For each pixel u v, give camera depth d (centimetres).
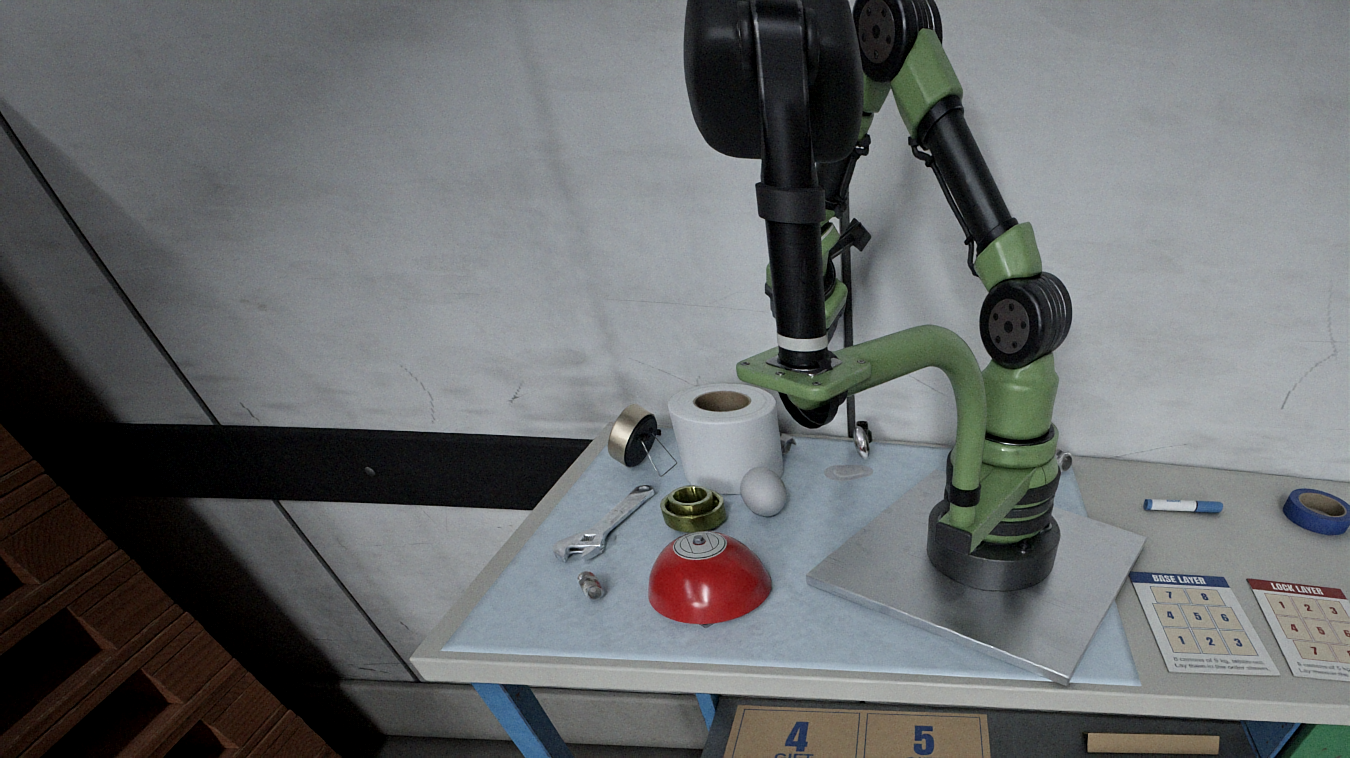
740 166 78.5
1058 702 69.5
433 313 90.3
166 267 83.0
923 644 71.1
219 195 77.2
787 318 31.6
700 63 26.0
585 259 86.0
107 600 96.6
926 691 67.8
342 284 86.6
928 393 101.9
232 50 66.3
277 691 149.4
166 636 106.0
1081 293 90.7
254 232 80.8
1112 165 79.0
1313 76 71.7
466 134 74.5
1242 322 93.7
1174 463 111.7
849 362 35.0
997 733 154.1
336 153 74.9
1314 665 74.7
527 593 71.1
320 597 131.5
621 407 102.5
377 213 80.3
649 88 72.2
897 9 47.2
